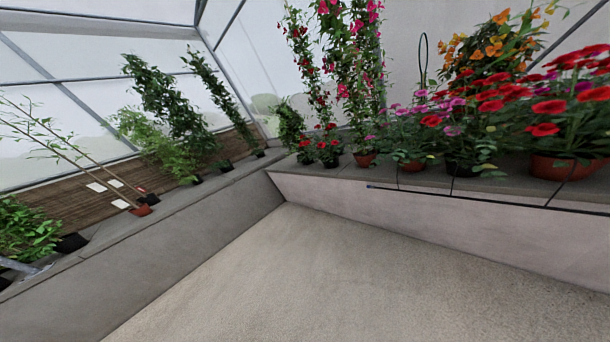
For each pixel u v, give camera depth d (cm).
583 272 67.9
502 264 88.8
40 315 97.1
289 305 101.4
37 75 135.5
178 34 194.9
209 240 161.1
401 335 75.3
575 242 62.2
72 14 142.7
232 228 176.7
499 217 72.4
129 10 160.1
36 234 102.0
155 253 132.2
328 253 128.0
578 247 62.8
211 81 173.6
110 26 158.7
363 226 143.1
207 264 156.7
